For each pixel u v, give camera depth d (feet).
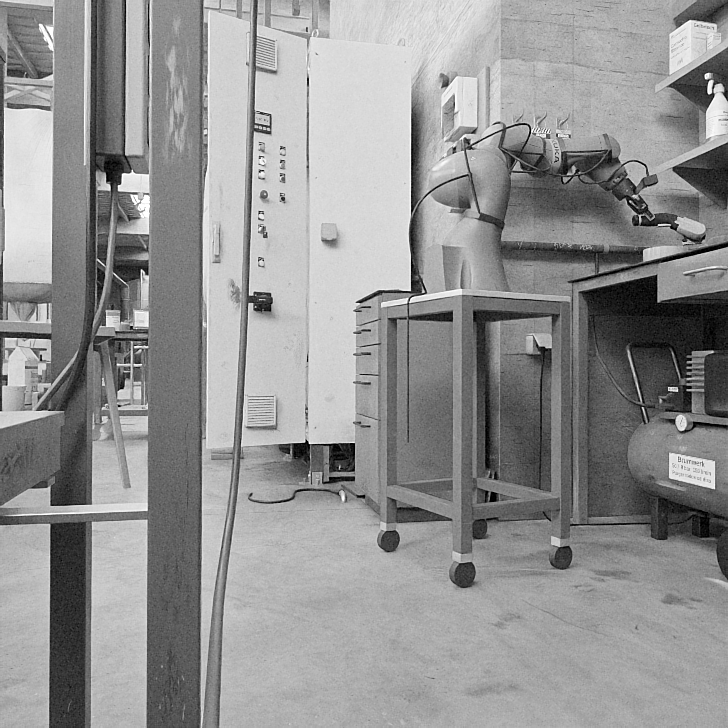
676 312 8.418
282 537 7.465
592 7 8.571
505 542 7.280
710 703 3.780
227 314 10.155
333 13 21.129
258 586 5.784
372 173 11.061
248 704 3.752
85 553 2.596
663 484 7.131
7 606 5.280
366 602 5.397
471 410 5.772
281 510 8.885
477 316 7.372
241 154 10.286
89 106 2.478
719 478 6.249
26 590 5.661
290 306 10.725
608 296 8.230
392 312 6.762
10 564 6.407
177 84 1.718
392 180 11.129
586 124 8.544
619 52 8.644
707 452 6.463
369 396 8.535
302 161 10.850
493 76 8.513
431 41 11.079
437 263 6.370
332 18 21.322
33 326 9.314
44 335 11.437
